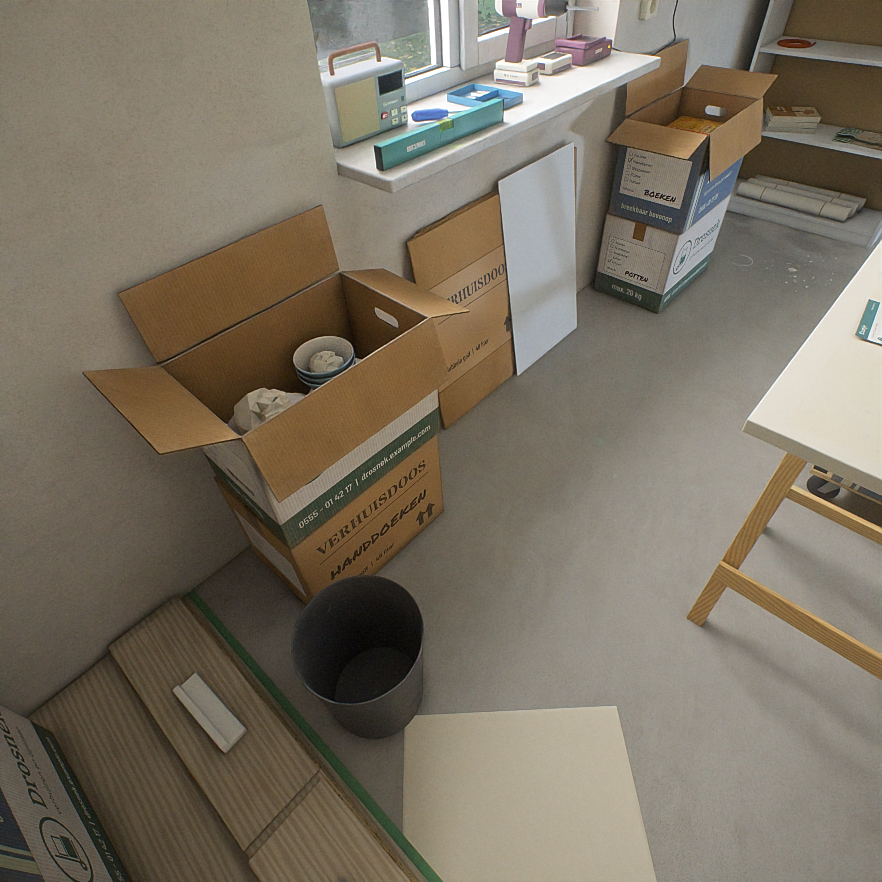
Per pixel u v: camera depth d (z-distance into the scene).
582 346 2.249
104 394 0.971
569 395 2.051
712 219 2.327
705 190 2.083
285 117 1.126
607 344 2.250
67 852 0.962
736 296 2.445
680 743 1.243
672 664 1.364
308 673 1.168
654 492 1.727
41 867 0.861
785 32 2.639
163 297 1.076
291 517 1.167
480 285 1.804
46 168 0.876
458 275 1.710
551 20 1.773
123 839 1.157
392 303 1.265
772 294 2.444
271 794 1.167
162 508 1.355
